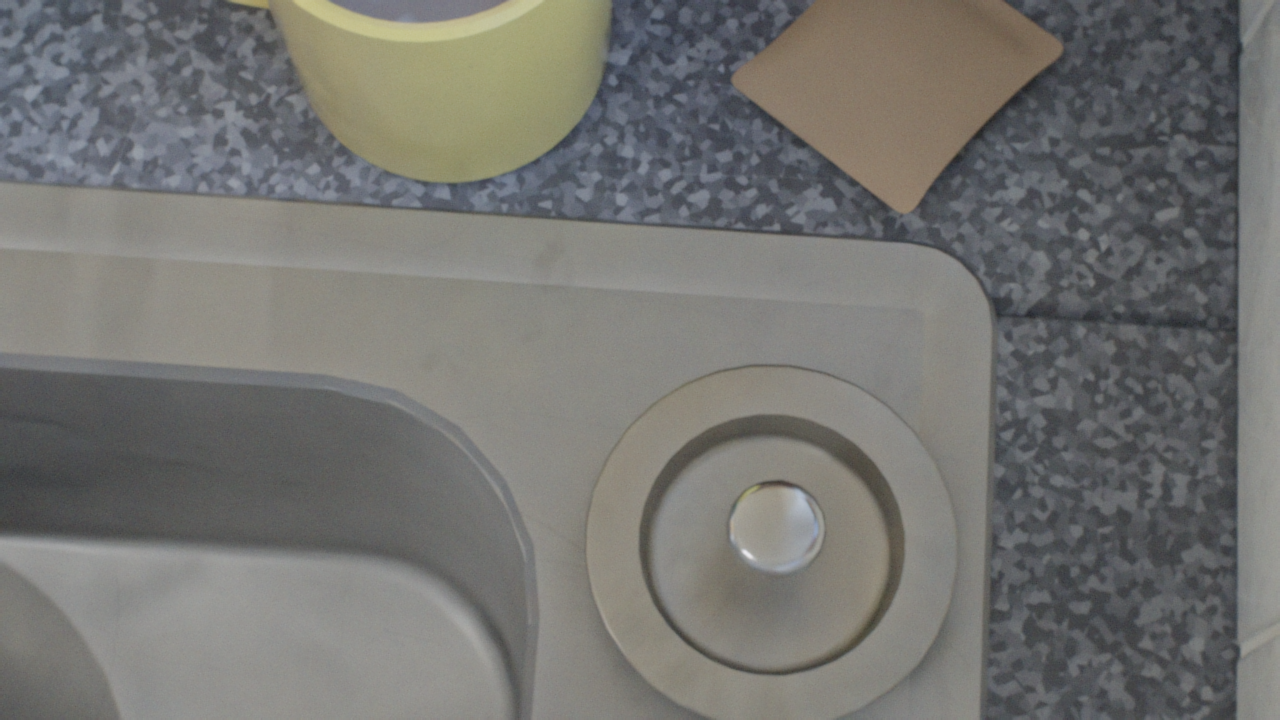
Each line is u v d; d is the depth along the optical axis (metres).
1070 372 0.575
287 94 0.593
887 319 0.577
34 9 0.598
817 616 0.548
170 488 0.675
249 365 0.572
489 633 0.723
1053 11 0.600
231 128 0.590
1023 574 0.562
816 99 0.587
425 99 0.526
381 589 0.729
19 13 0.598
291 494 0.672
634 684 0.553
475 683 0.722
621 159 0.589
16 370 0.577
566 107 0.567
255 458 0.638
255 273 0.578
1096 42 0.598
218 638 0.725
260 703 0.720
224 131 0.590
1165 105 0.594
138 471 0.660
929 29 0.588
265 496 0.676
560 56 0.533
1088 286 0.581
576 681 0.553
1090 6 0.600
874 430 0.546
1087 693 0.555
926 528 0.540
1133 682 0.556
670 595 0.548
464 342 0.574
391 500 0.665
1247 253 0.569
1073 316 0.582
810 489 0.556
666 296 0.578
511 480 0.566
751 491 0.523
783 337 0.575
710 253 0.579
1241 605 0.552
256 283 0.578
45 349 0.573
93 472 0.664
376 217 0.581
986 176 0.588
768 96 0.591
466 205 0.585
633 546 0.539
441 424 0.571
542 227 0.581
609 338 0.575
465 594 0.724
